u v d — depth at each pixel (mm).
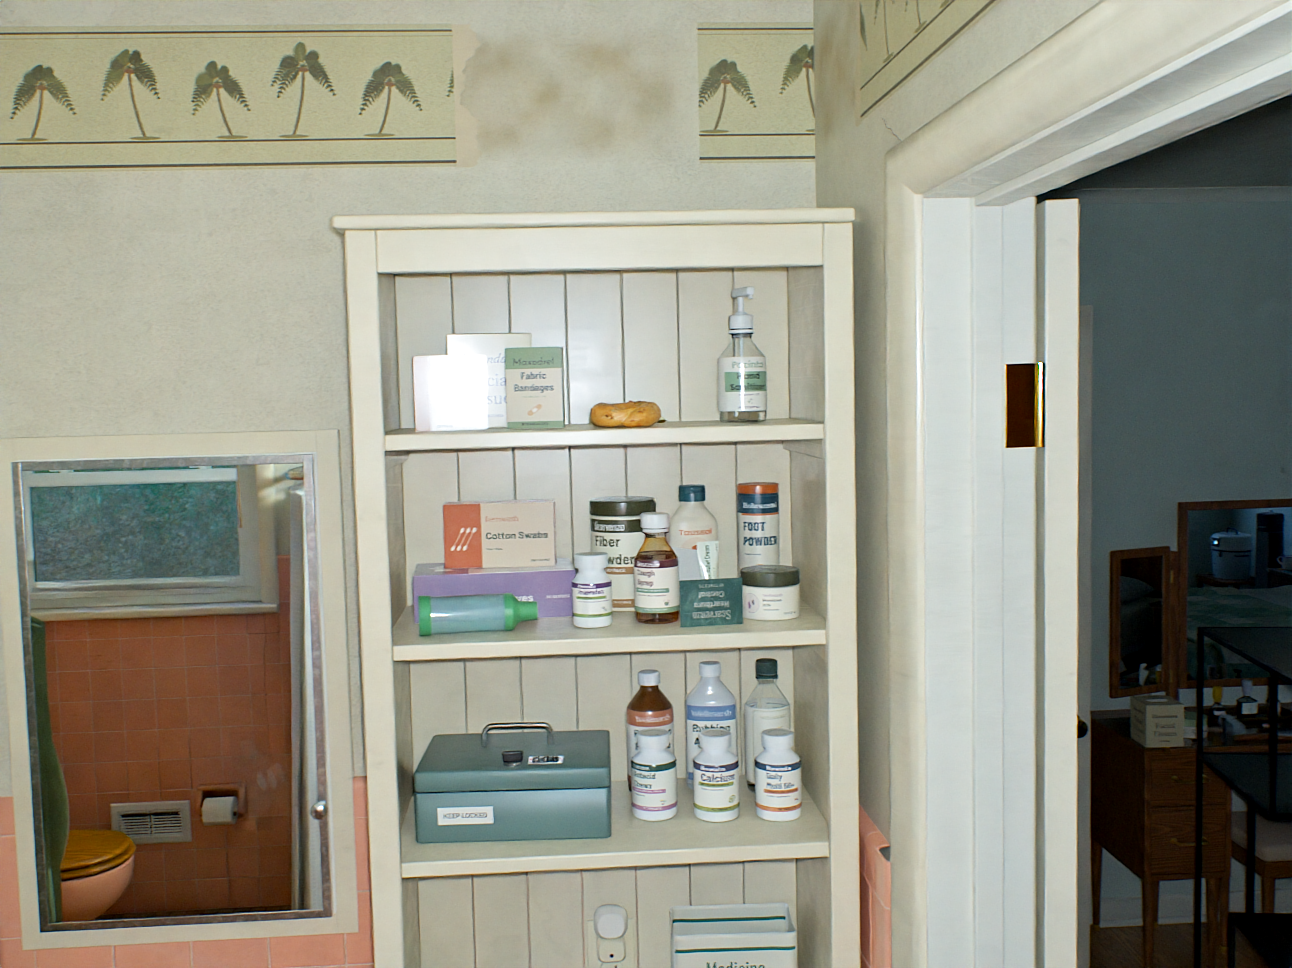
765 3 1789
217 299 1766
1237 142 3229
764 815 1635
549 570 1656
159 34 1734
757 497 1721
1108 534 4089
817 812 1664
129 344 1762
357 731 1825
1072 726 1353
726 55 1790
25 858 1782
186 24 1736
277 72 1748
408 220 1431
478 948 1827
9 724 1767
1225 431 4091
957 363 1319
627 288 1771
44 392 1759
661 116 1791
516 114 1776
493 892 1822
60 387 1760
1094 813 4046
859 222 1568
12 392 1756
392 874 1499
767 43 1793
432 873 1522
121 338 1761
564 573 1658
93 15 1727
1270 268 4061
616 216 1447
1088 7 900
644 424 1556
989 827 1347
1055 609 1345
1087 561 3281
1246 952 3953
